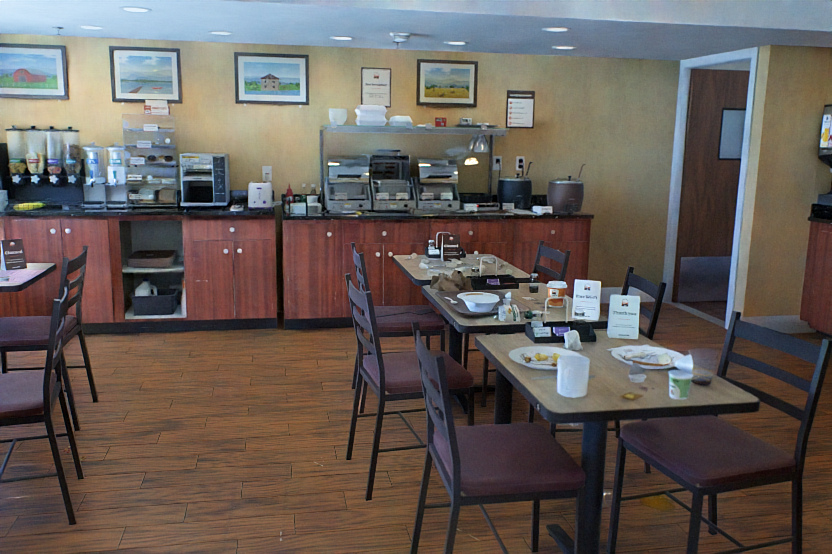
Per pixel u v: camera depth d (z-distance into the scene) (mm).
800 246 5528
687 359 2002
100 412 3812
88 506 2856
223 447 3413
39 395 2674
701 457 2243
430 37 5114
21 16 4483
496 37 5057
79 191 5544
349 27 4707
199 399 4023
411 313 4018
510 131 6126
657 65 6263
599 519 2368
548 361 2302
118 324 5298
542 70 6081
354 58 5777
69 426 3022
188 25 4740
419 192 5769
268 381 4335
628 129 6321
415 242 5461
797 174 5409
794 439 3618
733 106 6341
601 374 2195
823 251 5352
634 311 2595
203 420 3730
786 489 3094
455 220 5508
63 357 3506
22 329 3562
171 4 3974
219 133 5689
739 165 6457
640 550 2617
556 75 6111
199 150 5685
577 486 2124
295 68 5697
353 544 2622
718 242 6560
